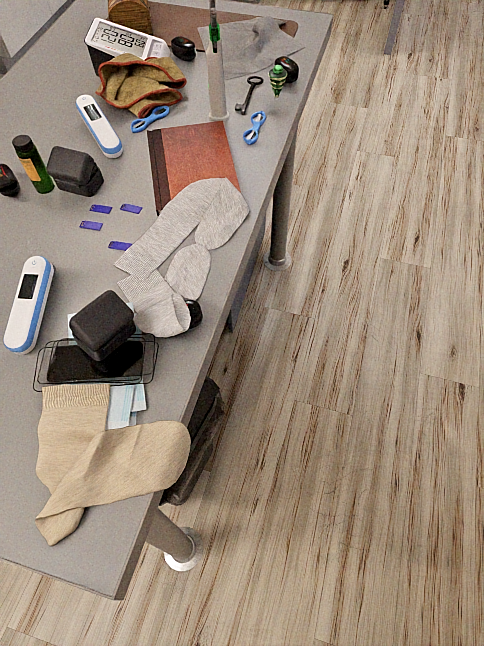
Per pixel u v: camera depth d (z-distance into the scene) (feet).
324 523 4.320
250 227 2.547
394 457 4.626
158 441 1.921
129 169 2.809
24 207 2.655
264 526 4.315
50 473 1.839
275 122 3.021
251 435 4.766
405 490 4.462
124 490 1.824
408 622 3.916
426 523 4.308
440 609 3.961
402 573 4.102
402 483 4.496
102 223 2.572
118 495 1.815
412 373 5.100
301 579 4.089
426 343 5.292
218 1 3.852
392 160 6.913
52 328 2.228
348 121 7.411
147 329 2.133
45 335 2.208
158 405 2.014
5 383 2.082
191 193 2.611
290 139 3.069
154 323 2.108
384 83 7.922
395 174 6.755
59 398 1.982
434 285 5.713
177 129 2.923
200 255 2.439
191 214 2.569
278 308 5.576
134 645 3.865
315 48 3.464
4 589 4.094
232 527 4.315
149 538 2.701
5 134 2.998
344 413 4.873
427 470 4.556
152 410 2.002
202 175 2.699
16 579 4.132
